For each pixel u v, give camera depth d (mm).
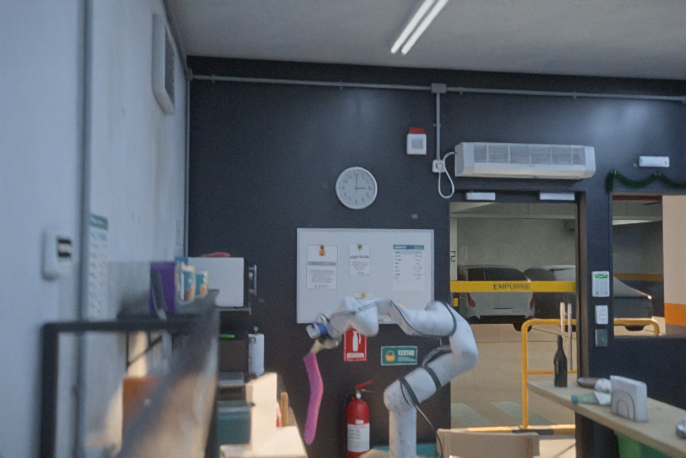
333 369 4181
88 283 1436
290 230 4173
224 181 4118
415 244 4287
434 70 4370
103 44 1693
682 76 4582
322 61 4227
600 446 4451
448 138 4367
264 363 4113
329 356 4180
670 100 4640
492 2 3254
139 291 2315
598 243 4510
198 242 4077
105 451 284
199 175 4095
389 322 4171
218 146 4121
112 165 1816
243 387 3384
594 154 4531
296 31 3672
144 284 2431
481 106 4413
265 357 4115
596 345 4464
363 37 3766
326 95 4245
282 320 4142
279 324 4137
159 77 2585
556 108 4500
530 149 4263
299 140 4205
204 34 3733
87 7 1452
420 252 4290
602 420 2382
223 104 4137
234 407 2027
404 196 4302
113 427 1881
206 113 4117
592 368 4465
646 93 4612
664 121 4626
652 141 4605
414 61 4220
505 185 4418
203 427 756
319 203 4210
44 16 1197
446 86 4379
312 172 4210
